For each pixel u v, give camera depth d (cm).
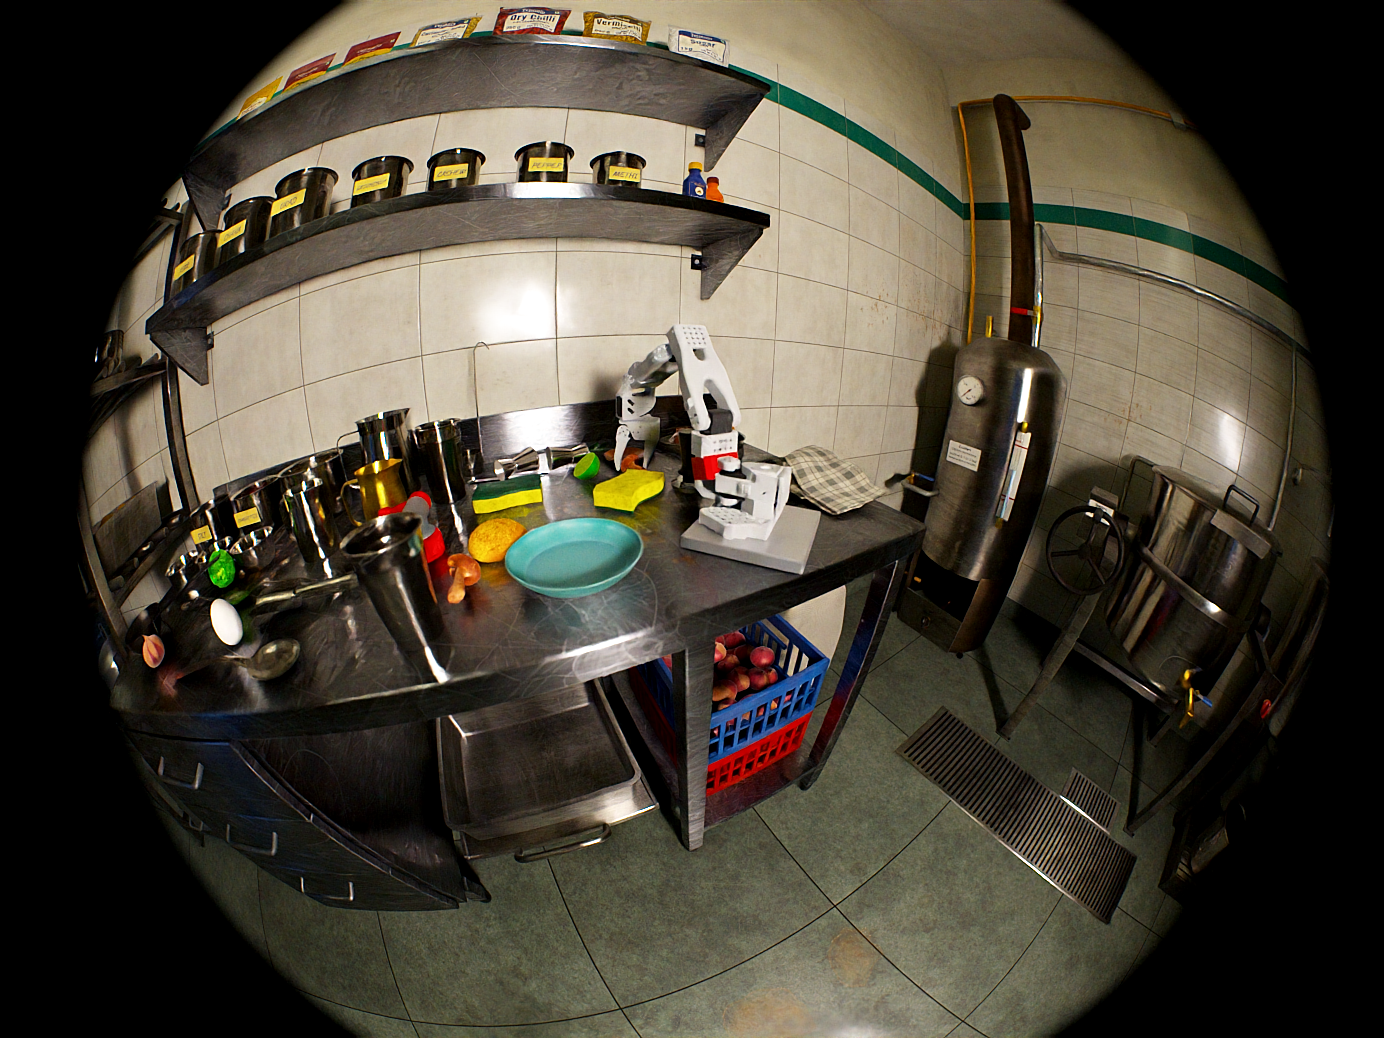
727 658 86.8
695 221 59.9
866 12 49.5
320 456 50.1
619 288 76.4
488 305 64.2
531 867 62.3
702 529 45.3
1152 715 71.5
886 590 57.0
